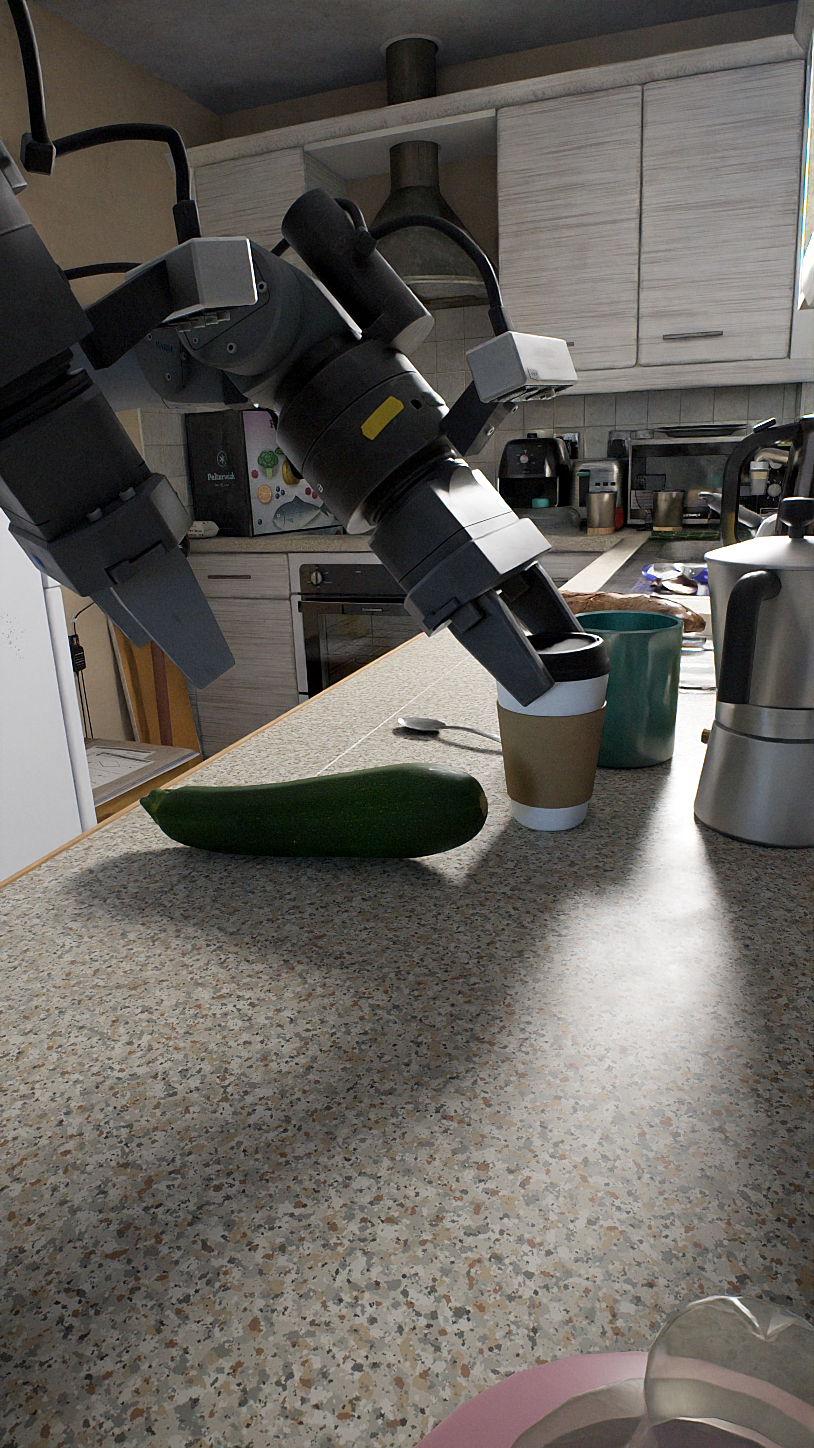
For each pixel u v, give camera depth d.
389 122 2.366
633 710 0.559
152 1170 0.258
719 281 2.203
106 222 2.394
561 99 2.208
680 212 2.188
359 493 0.447
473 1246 0.228
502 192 2.329
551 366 0.422
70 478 0.316
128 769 2.163
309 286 0.446
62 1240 0.234
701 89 2.088
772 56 2.003
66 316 0.309
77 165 2.268
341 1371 0.196
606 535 2.257
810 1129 0.262
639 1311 0.207
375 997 0.341
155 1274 0.223
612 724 0.565
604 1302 0.210
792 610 0.415
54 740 1.593
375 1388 0.192
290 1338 0.205
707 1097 0.278
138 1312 0.212
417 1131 0.270
